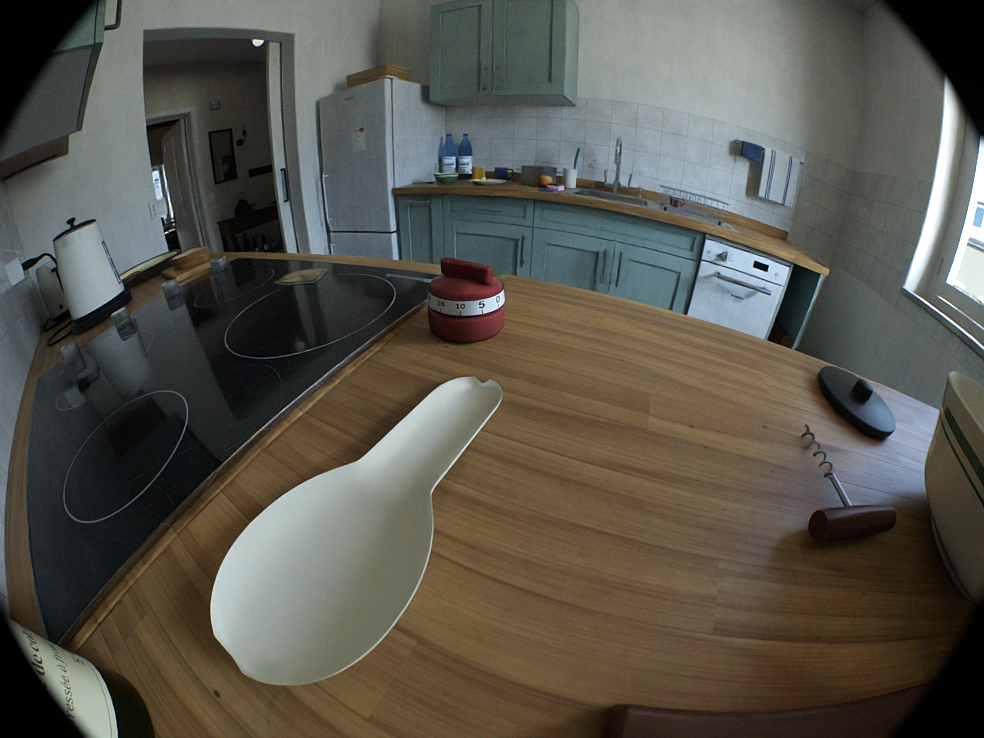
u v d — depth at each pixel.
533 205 1.480
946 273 0.459
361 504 0.155
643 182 1.651
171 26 0.489
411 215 1.771
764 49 0.838
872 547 0.105
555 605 0.122
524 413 0.224
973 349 0.305
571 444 0.202
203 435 0.182
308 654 0.086
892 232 0.709
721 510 0.154
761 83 0.976
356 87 1.346
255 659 0.078
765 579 0.115
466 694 0.090
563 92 1.283
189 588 0.103
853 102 0.708
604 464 0.188
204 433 0.184
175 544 0.119
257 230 3.001
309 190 1.762
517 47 1.208
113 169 0.640
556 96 1.341
